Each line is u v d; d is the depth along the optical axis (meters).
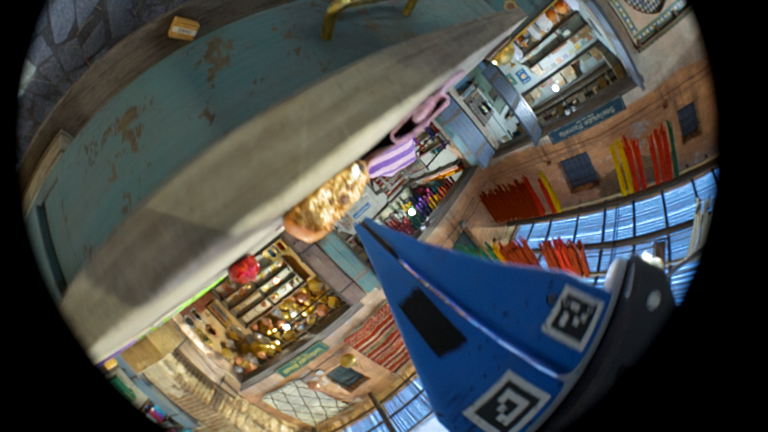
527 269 0.051
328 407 1.468
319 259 2.600
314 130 0.081
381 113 0.094
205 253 0.051
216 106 0.114
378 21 0.195
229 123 0.114
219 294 3.196
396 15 0.211
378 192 5.604
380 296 2.702
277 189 0.069
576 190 2.598
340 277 2.582
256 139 0.072
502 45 0.379
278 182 0.070
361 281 2.621
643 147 1.189
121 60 0.240
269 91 0.130
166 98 0.102
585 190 2.376
